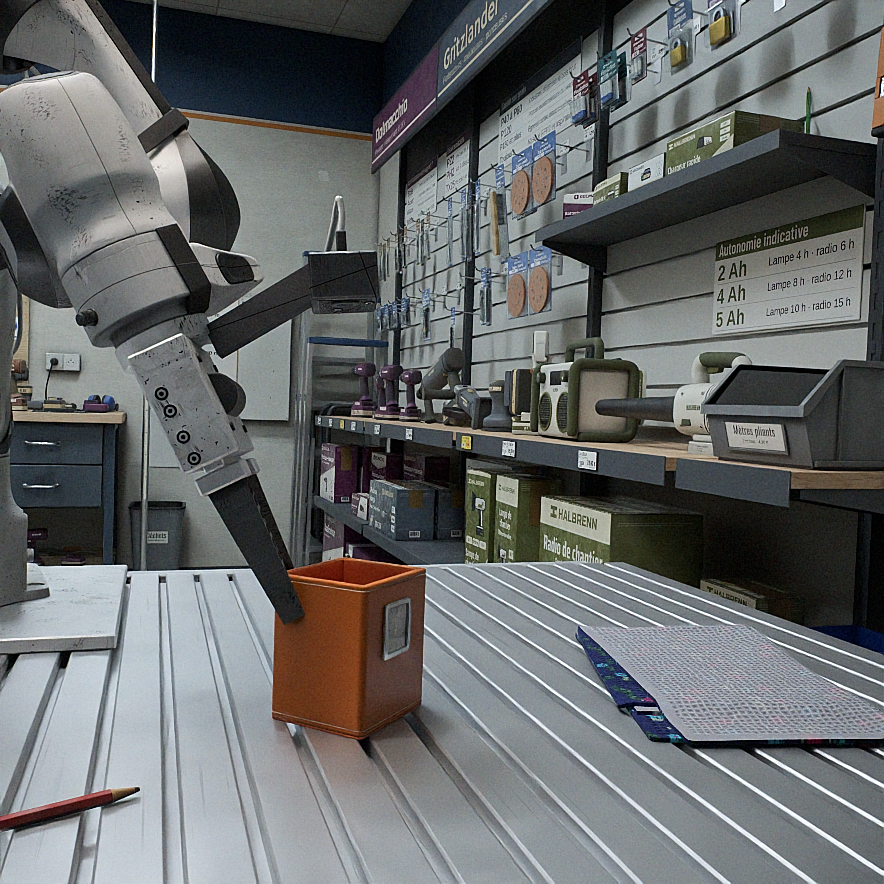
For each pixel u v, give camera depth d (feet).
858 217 5.030
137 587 3.301
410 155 13.805
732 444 4.197
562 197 8.672
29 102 1.840
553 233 7.250
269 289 1.980
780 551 5.782
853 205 5.084
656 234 7.051
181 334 1.816
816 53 5.393
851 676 2.471
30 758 1.825
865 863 1.440
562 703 2.206
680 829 1.527
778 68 5.718
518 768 1.797
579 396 6.175
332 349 15.971
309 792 1.622
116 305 1.849
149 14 14.751
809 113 5.352
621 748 1.927
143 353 1.804
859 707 2.087
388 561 11.208
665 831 1.524
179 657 2.433
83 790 1.598
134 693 2.127
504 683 2.302
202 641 2.601
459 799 1.614
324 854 1.401
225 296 2.097
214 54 15.103
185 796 1.588
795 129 5.342
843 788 1.720
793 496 4.597
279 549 2.096
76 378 14.657
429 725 1.982
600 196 6.930
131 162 1.901
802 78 5.505
